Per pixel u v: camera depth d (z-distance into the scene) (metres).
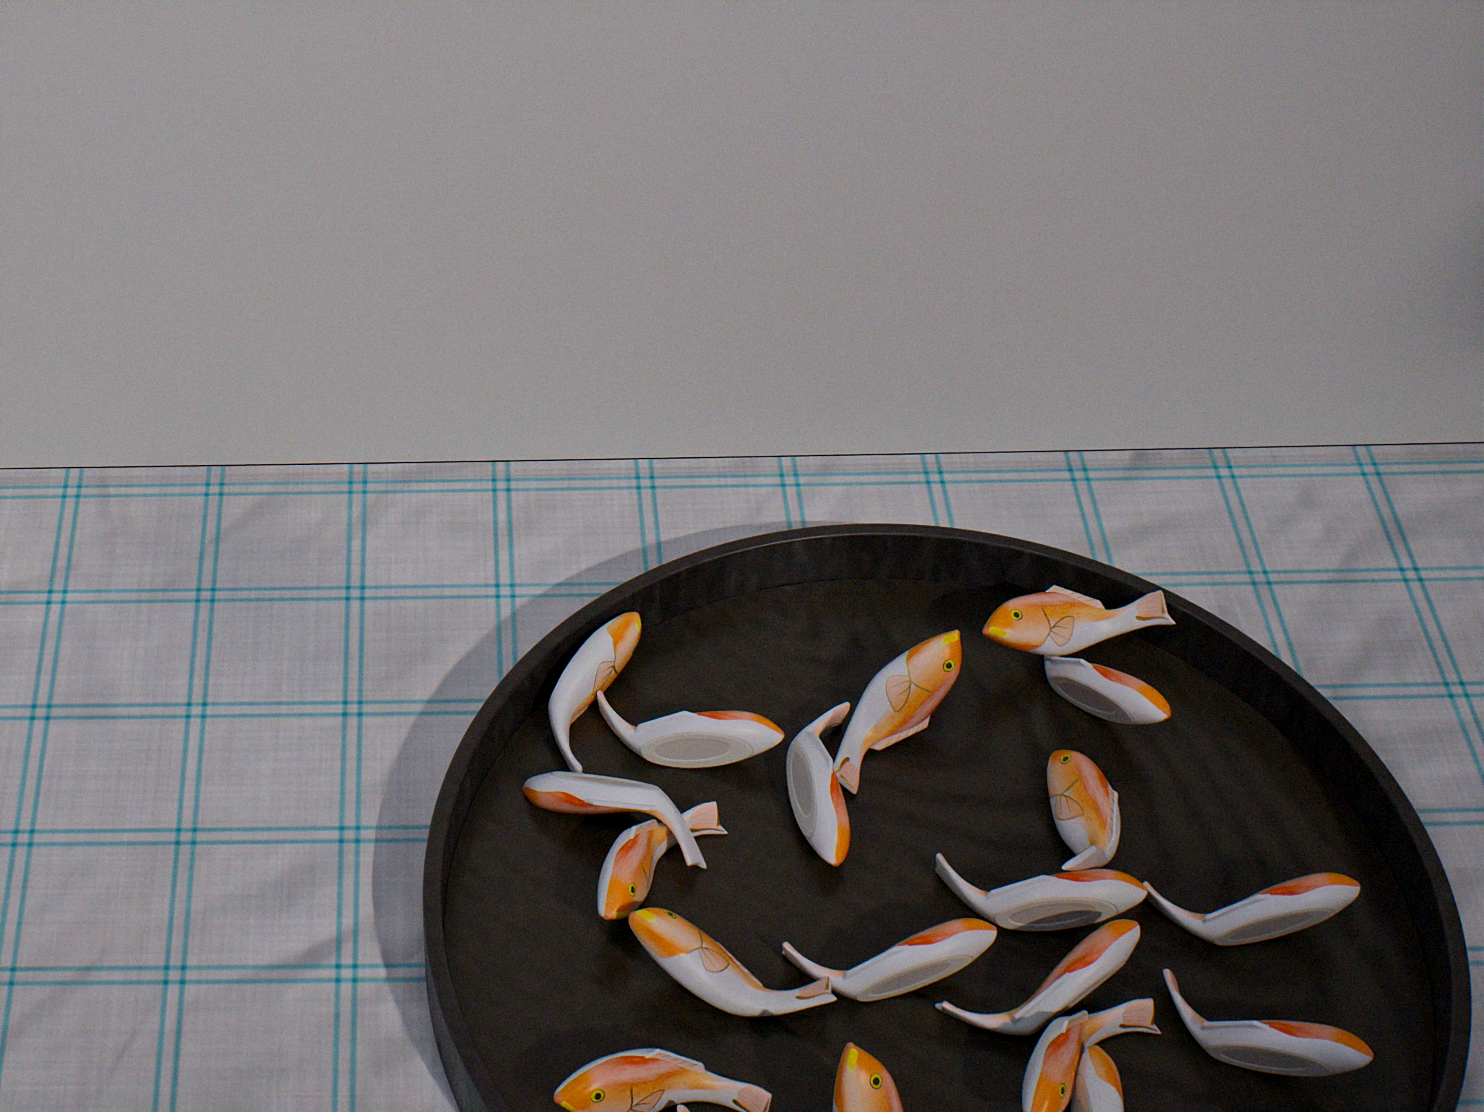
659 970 0.925
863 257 1.070
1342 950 0.922
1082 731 1.002
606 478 1.129
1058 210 1.054
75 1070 0.910
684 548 1.096
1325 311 1.085
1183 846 0.959
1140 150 1.036
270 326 1.094
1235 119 1.027
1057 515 1.104
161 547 1.105
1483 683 1.026
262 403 1.119
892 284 1.078
